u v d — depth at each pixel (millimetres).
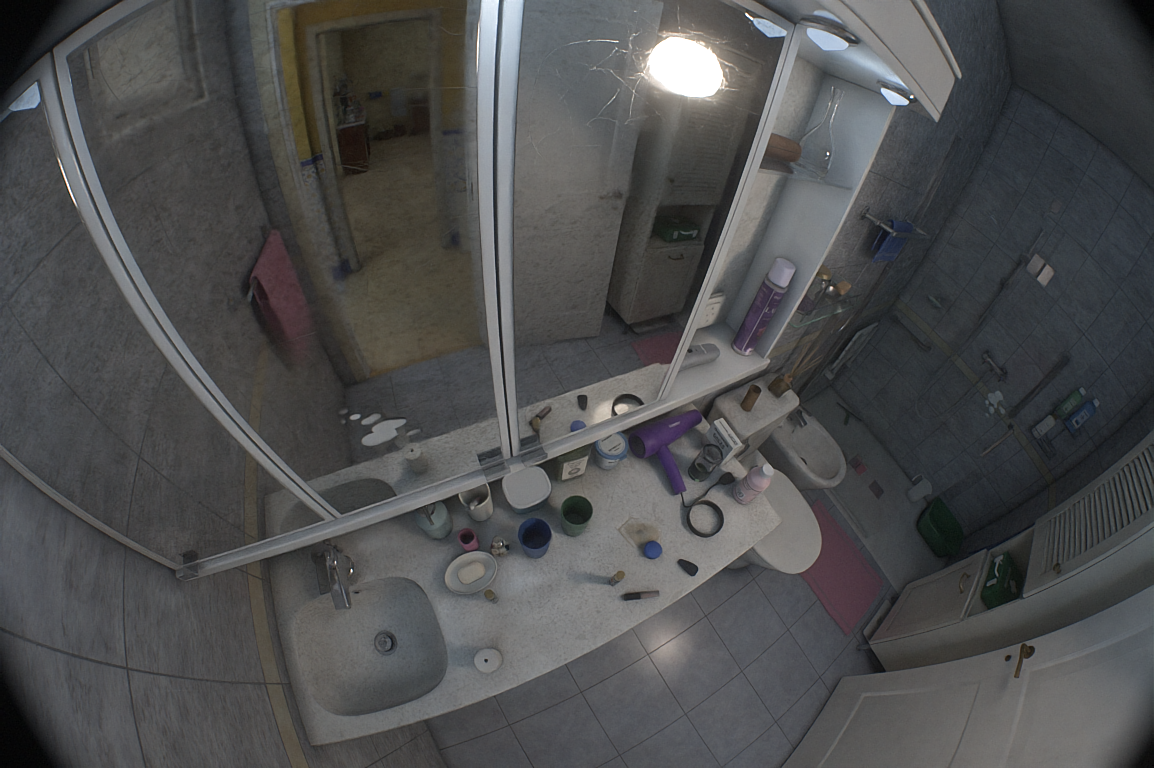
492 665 544
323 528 427
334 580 585
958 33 379
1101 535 345
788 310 698
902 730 629
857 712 907
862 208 822
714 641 1353
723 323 869
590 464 949
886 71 226
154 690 141
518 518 826
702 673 1254
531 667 611
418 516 686
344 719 447
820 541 1255
